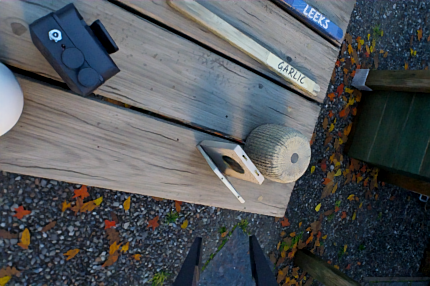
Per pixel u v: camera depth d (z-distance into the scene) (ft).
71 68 0.665
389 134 5.334
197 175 1.335
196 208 4.555
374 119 5.640
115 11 1.046
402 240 8.128
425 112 4.927
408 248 8.386
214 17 1.198
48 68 0.975
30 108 0.969
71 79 0.685
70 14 0.667
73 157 1.063
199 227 4.652
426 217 8.642
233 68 1.330
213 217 4.753
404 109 5.224
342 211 6.433
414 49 6.766
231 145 1.144
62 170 1.052
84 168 1.088
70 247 3.724
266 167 1.283
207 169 1.356
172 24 1.159
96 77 0.683
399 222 7.858
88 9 1.003
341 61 5.599
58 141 1.029
